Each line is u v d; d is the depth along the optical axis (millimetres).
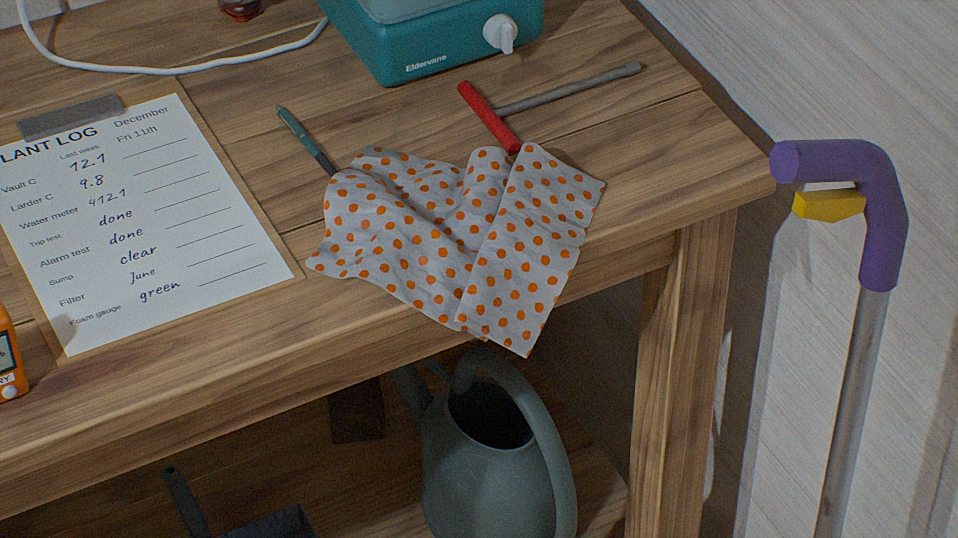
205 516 2304
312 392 1712
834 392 1934
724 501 2279
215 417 1670
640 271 1834
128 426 1568
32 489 1616
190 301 1639
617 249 1733
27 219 1718
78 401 1562
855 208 1405
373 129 1818
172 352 1602
